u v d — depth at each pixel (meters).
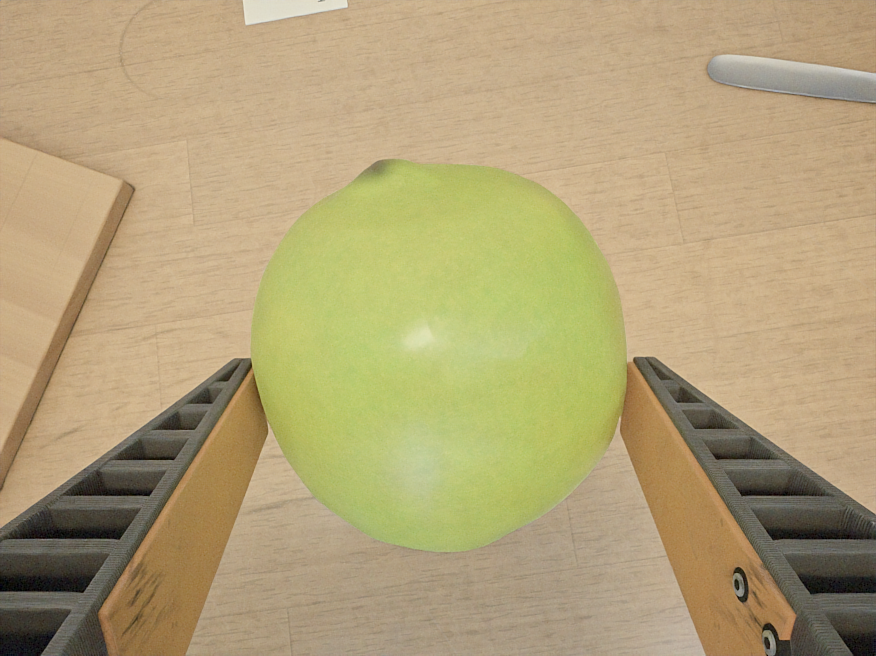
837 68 0.316
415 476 0.106
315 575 0.297
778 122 0.316
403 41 0.334
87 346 0.320
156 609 0.084
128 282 0.324
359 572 0.296
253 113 0.333
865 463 0.290
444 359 0.099
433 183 0.115
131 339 0.319
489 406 0.102
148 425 0.107
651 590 0.288
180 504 0.092
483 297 0.101
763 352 0.300
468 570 0.294
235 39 0.340
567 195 0.317
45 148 0.337
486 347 0.100
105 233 0.320
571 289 0.107
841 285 0.303
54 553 0.080
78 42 0.345
